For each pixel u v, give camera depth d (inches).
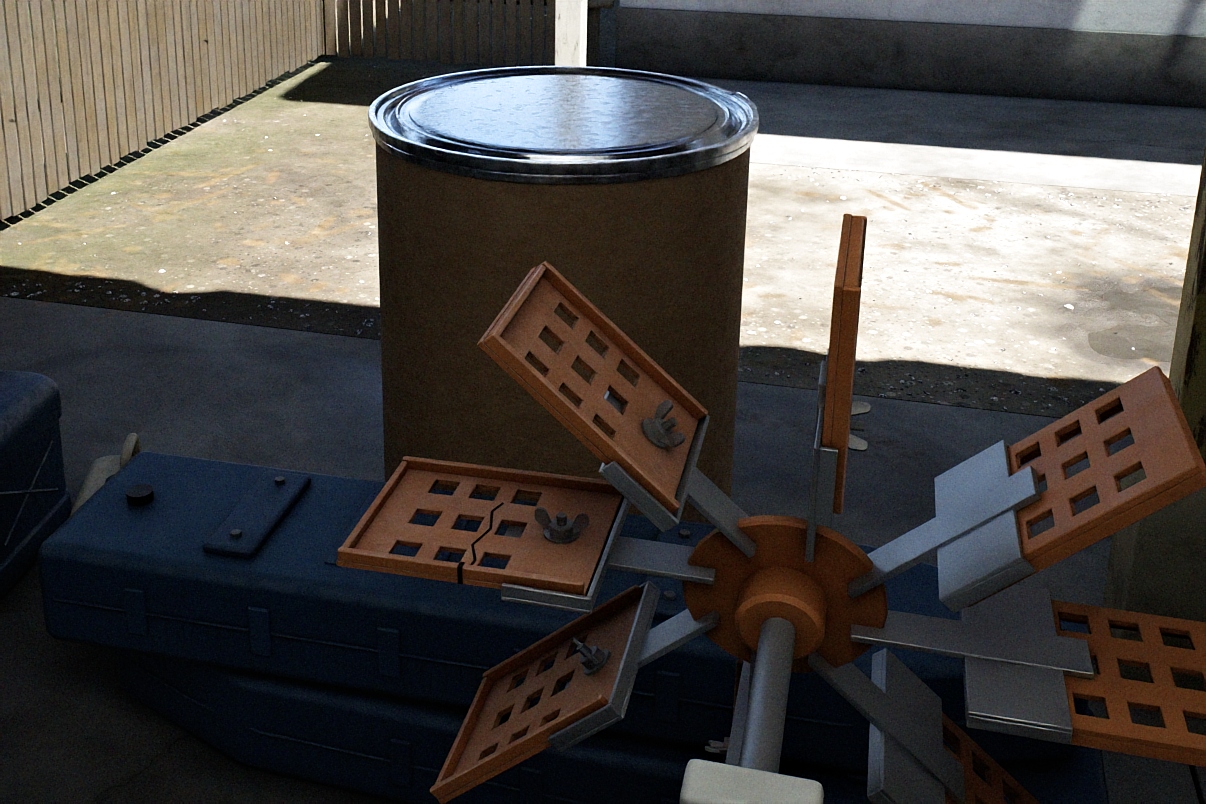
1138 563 75.88
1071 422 39.53
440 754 67.69
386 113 82.19
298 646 68.21
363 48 247.09
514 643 65.06
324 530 72.02
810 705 62.14
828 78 220.71
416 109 81.67
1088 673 38.15
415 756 68.19
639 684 64.02
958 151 184.51
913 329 127.47
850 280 35.06
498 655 65.47
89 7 165.26
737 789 31.53
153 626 70.09
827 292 136.13
